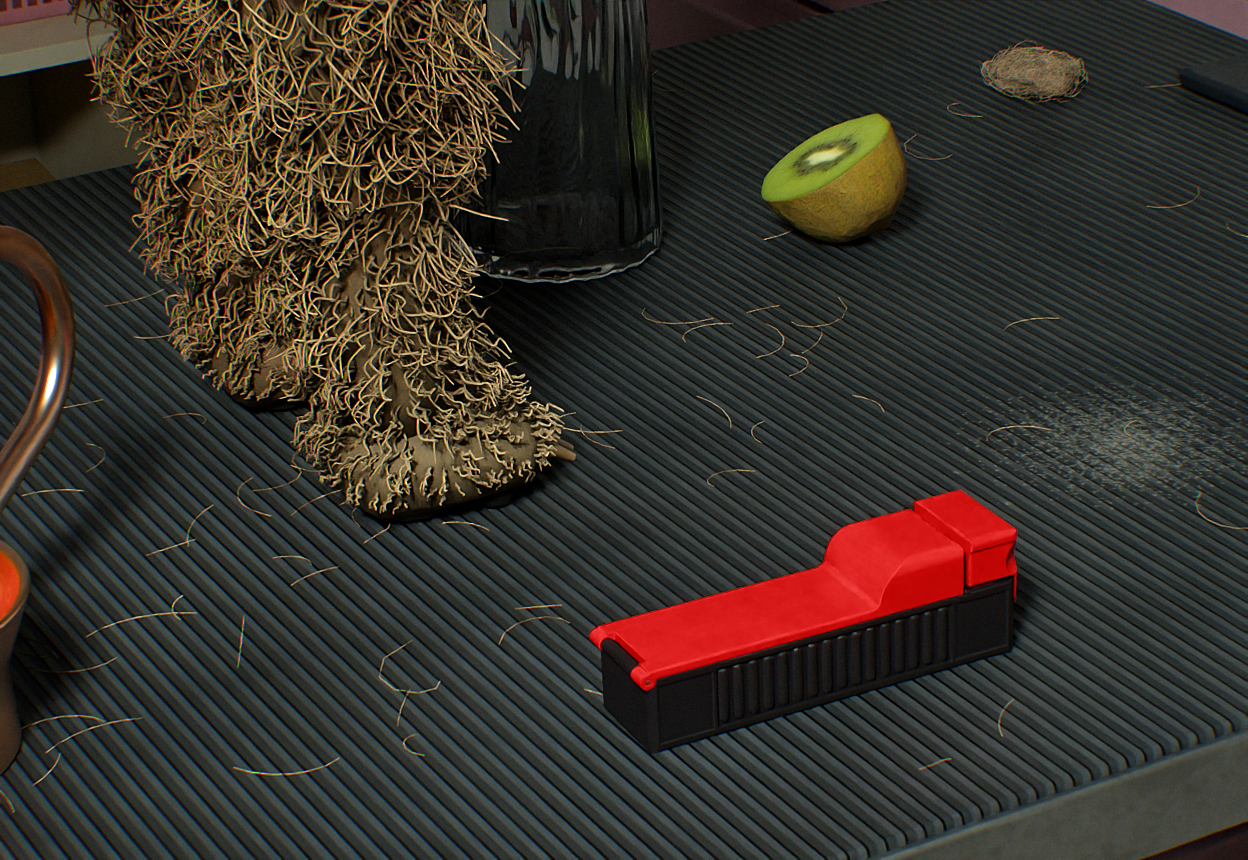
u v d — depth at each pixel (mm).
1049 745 927
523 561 1043
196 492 1098
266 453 1124
